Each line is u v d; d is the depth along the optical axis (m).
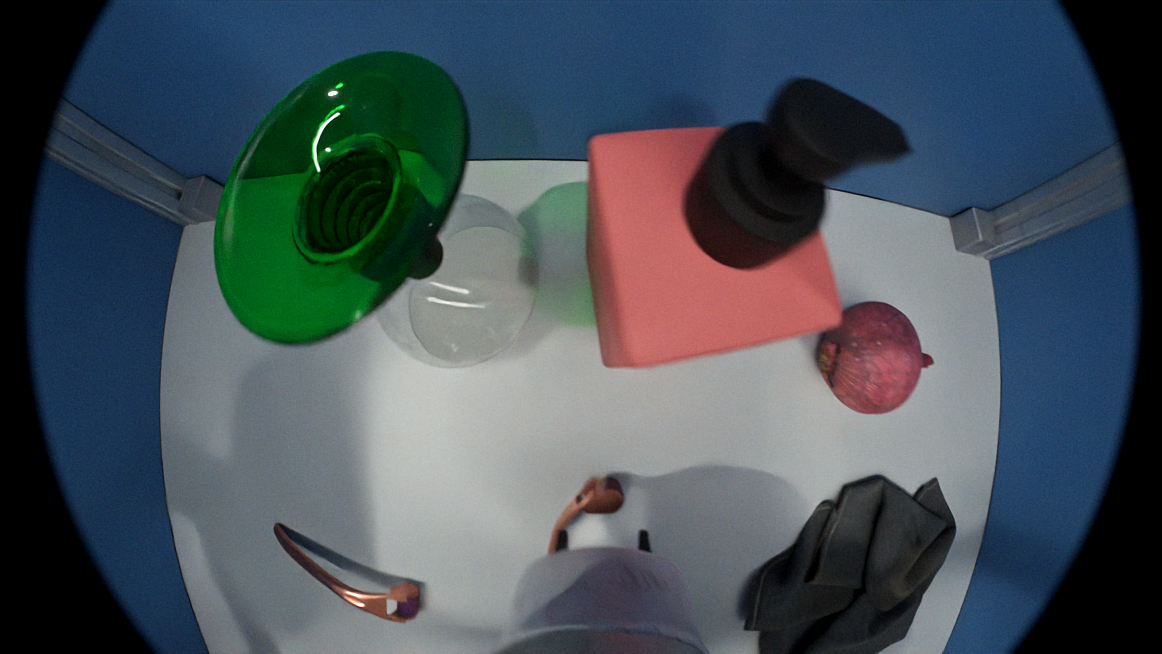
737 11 0.117
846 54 0.123
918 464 0.203
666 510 0.204
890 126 0.056
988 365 0.218
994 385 0.214
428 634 0.180
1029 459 0.153
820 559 0.178
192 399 0.210
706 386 0.220
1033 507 0.128
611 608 0.093
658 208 0.105
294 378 0.218
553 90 0.180
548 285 0.233
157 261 0.212
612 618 0.088
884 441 0.209
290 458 0.205
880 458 0.206
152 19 0.061
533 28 0.137
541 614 0.094
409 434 0.213
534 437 0.214
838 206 0.247
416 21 0.127
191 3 0.069
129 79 0.084
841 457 0.208
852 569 0.178
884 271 0.237
